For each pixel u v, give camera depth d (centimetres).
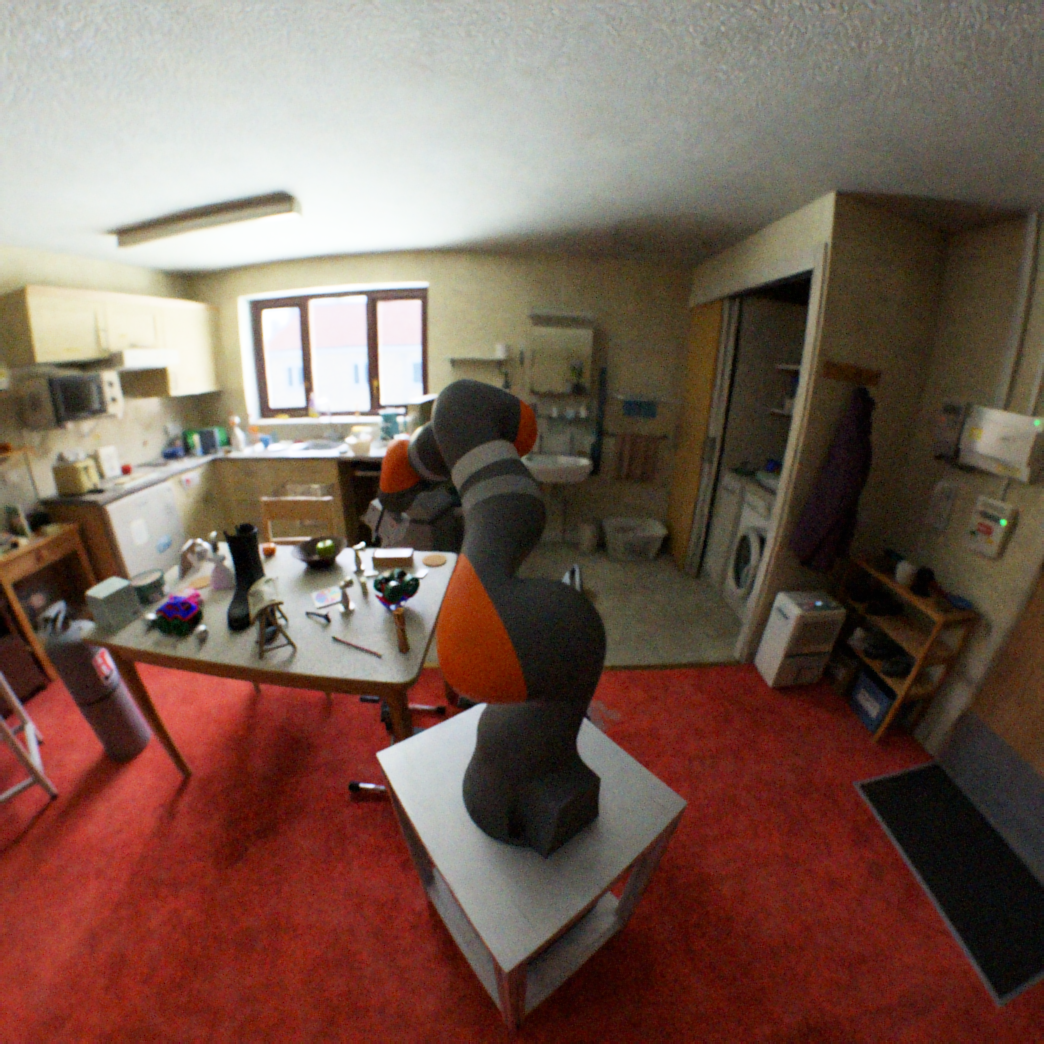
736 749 155.4
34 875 67.4
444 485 336.5
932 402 152.1
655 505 350.0
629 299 287.2
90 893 71.0
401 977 76.5
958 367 135.9
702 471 283.4
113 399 180.7
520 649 47.1
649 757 153.5
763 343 238.3
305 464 265.2
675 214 182.1
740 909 94.8
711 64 74.2
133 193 115.0
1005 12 32.2
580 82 88.3
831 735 157.7
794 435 168.4
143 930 68.5
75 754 111.7
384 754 72.6
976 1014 51.1
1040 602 101.0
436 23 65.0
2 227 99.4
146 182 110.1
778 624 184.7
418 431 86.0
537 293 283.9
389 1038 62.2
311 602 121.1
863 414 147.9
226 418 303.8
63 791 96.3
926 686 142.2
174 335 230.4
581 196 171.5
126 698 121.1
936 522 150.1
